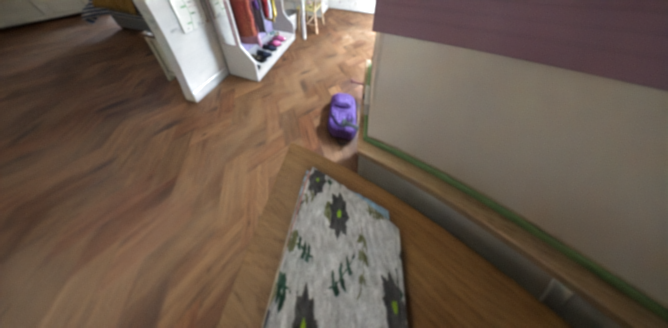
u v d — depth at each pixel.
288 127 1.261
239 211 0.963
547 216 0.410
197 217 0.970
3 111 1.638
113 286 0.887
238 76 1.698
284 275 0.380
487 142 0.389
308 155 0.534
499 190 0.427
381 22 0.351
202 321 0.799
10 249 1.032
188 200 1.019
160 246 0.929
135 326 0.821
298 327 0.352
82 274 0.927
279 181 0.492
